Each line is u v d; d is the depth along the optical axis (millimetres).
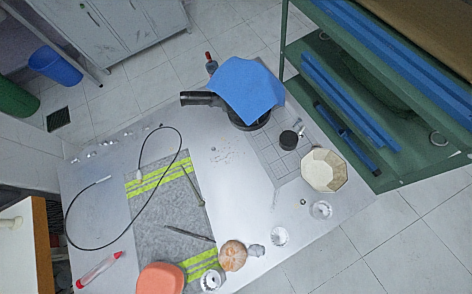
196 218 544
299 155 576
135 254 532
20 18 1209
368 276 1033
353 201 515
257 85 495
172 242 528
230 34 1843
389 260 1047
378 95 933
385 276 1024
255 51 1724
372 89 949
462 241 1039
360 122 879
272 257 490
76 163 665
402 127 872
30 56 1668
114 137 685
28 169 703
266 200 543
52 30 1739
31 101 1730
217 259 500
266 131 618
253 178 570
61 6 1319
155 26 1696
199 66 1740
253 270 484
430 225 1083
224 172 588
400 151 834
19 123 765
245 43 1775
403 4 628
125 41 1672
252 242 508
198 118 672
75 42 1509
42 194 732
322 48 1096
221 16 1955
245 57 1712
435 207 1112
